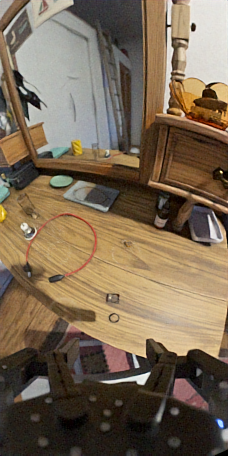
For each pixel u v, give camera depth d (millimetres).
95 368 471
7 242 335
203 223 331
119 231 340
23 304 773
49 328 667
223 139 95
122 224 355
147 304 218
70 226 362
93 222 366
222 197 162
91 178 521
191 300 205
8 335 565
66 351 60
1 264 795
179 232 323
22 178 504
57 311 215
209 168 144
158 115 120
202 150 131
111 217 374
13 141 375
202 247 284
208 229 314
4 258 298
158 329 179
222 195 159
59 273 273
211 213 340
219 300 186
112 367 474
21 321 673
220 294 194
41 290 244
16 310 729
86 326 195
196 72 111
